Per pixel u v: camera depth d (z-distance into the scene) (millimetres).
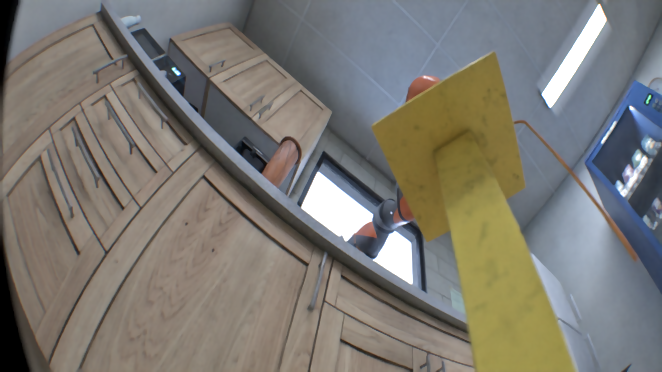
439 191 621
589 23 1835
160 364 210
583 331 1634
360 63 2150
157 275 298
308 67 2145
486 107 532
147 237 309
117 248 225
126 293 211
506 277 261
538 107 2305
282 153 841
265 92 1410
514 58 2115
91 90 237
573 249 2171
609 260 1706
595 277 1780
